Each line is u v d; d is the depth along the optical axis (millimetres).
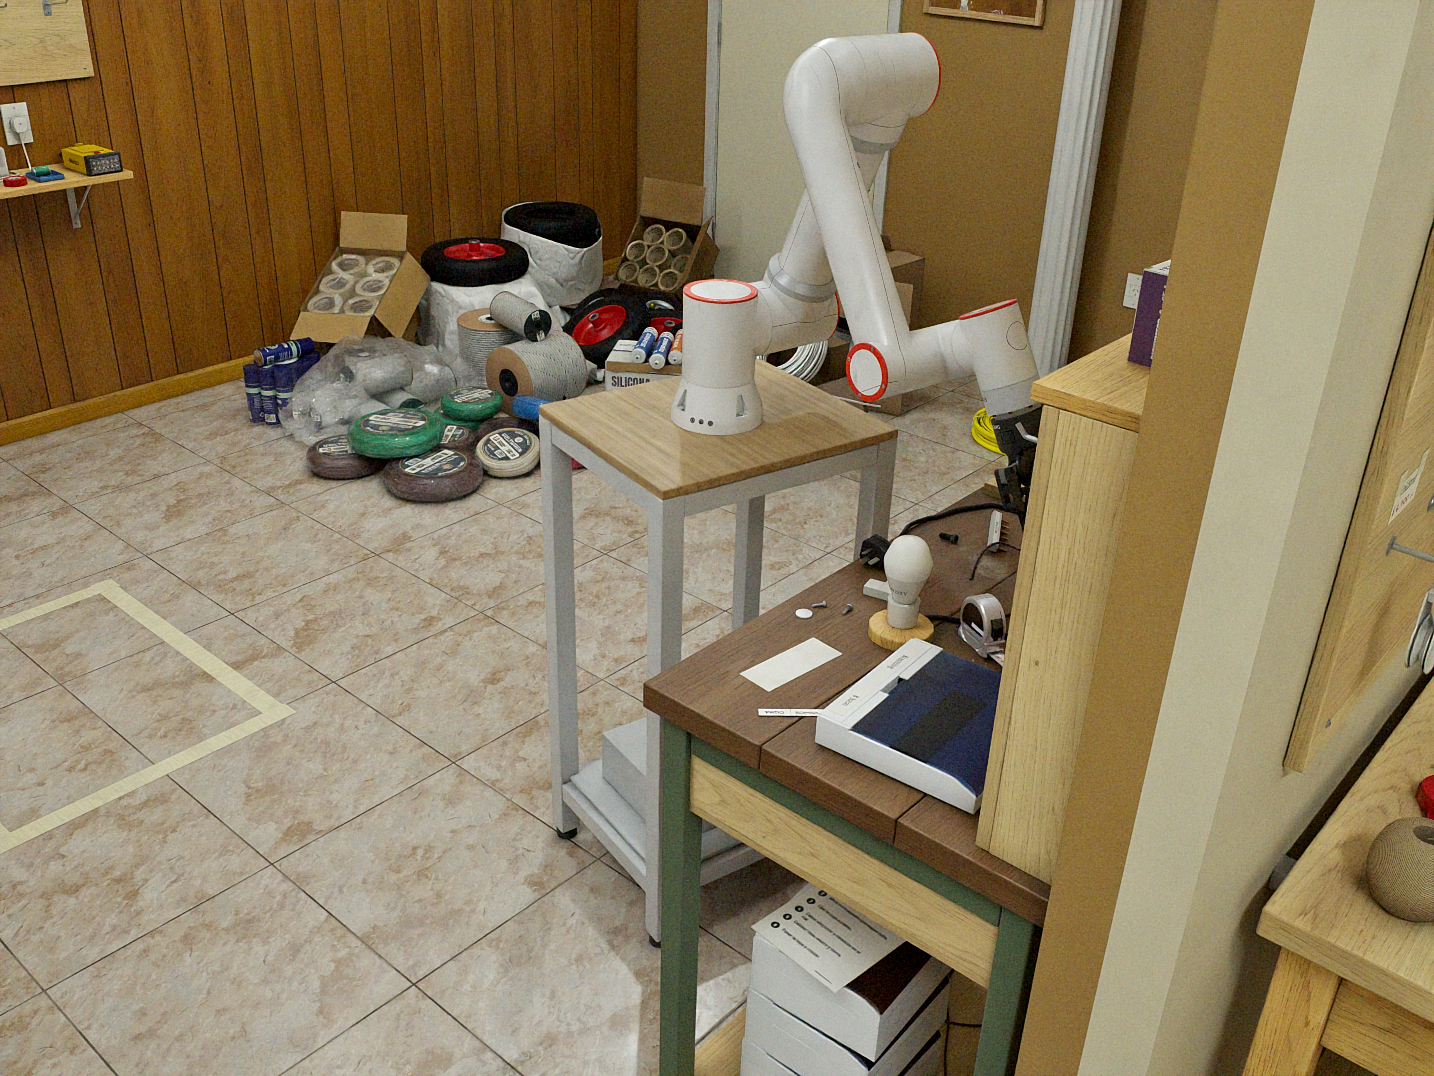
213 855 2501
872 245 1756
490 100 5121
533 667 3102
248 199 4496
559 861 2514
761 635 1623
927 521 1911
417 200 5019
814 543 3692
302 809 2627
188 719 2882
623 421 2128
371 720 2898
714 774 1528
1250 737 1056
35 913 2352
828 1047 1673
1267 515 938
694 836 1612
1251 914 1316
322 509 3796
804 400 2230
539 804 2661
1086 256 4559
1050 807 1210
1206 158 884
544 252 5122
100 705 2918
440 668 3087
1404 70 791
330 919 2362
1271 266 879
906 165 4917
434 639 3198
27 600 3305
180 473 3983
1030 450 1770
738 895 2446
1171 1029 1204
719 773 1521
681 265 5435
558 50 5290
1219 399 934
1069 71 4197
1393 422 1023
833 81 1749
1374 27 791
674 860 1621
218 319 4559
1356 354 919
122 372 4360
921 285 4632
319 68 4534
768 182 5378
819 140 1750
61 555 3515
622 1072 2085
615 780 2459
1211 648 1002
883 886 1399
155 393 4460
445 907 2397
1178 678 1030
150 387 4439
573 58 5362
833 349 4043
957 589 1737
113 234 4187
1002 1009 1326
